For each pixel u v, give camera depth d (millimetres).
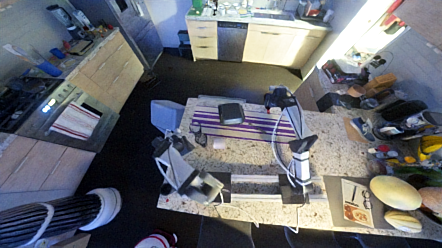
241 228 863
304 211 703
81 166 1530
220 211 710
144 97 2268
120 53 1911
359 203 710
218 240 751
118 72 1927
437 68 778
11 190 975
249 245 716
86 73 1469
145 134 1919
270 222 681
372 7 1308
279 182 741
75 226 1010
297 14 1906
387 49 1081
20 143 1006
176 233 1347
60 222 901
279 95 644
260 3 2029
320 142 906
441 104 750
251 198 709
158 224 1384
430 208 609
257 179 755
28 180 1071
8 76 1161
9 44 1138
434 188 607
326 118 1006
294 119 565
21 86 1120
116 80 1911
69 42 1597
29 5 1225
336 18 1724
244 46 2287
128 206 1464
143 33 2163
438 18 639
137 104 2193
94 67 1553
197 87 2371
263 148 887
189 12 1958
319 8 1804
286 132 944
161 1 2168
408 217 593
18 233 701
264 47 2248
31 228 750
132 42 2026
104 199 1291
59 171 1303
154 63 2677
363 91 1095
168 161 398
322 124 978
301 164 584
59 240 1173
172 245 1249
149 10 2320
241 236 811
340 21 1650
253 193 754
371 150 843
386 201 647
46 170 1193
